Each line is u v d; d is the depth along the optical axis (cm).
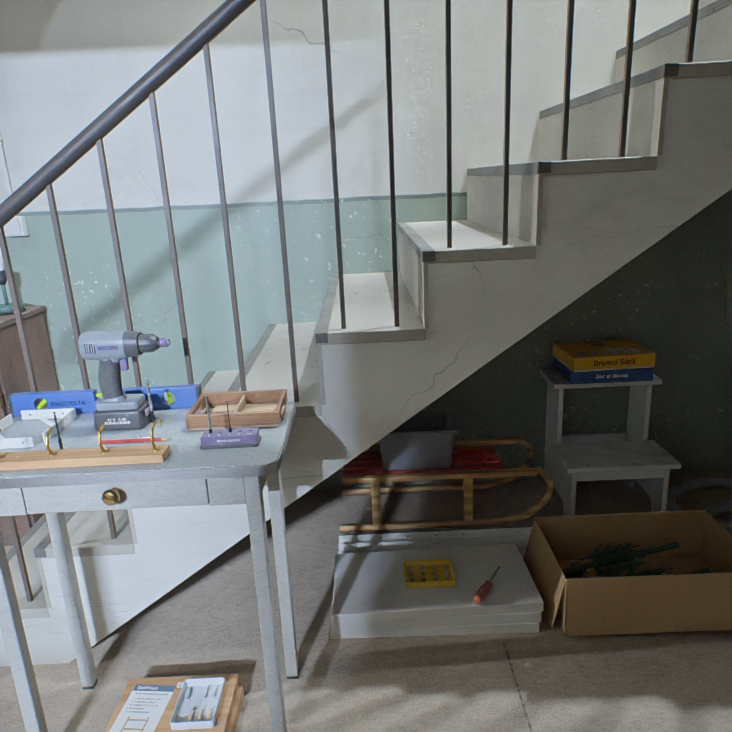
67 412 144.4
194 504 123.4
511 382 252.3
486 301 146.2
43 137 224.1
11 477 115.8
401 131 224.5
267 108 221.9
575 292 145.8
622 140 139.1
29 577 183.1
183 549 164.5
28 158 226.1
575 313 244.4
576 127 186.6
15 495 122.4
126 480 116.0
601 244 142.7
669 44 181.4
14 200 140.3
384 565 195.6
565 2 213.3
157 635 183.2
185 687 155.4
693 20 132.4
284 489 159.8
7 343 216.2
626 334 247.0
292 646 161.6
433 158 227.3
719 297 243.1
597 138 170.7
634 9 131.7
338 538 227.8
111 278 238.7
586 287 145.5
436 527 231.1
